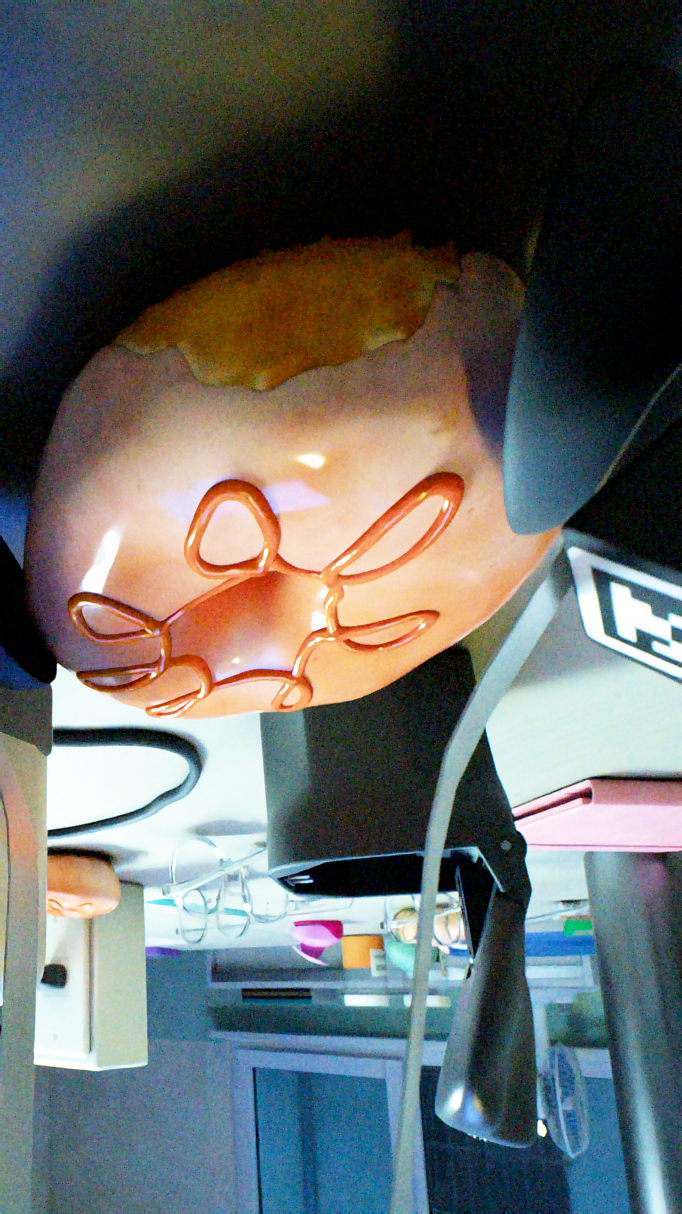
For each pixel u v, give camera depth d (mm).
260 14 77
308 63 81
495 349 82
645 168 63
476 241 99
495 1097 177
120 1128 3276
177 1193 3001
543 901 752
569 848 419
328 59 80
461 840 184
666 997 436
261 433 87
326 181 92
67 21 77
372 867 274
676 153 63
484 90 83
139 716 268
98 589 115
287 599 132
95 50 80
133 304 109
